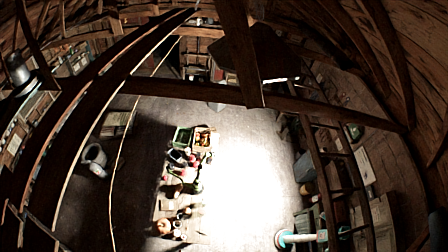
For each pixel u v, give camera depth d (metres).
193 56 4.501
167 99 4.201
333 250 0.551
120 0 2.847
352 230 0.618
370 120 1.054
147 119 3.645
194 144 2.520
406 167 1.039
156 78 0.883
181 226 1.693
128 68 0.882
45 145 0.433
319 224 1.864
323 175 0.833
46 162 0.381
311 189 2.814
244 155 3.434
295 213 2.607
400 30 0.374
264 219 2.573
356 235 1.315
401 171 1.104
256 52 1.070
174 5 3.125
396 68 0.597
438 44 0.153
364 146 1.833
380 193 1.352
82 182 2.272
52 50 2.018
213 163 2.362
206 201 1.871
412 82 0.604
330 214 0.681
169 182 2.049
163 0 3.092
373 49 1.016
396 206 0.992
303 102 0.959
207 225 1.760
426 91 0.446
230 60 1.096
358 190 0.813
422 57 0.320
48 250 0.173
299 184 3.131
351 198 1.872
